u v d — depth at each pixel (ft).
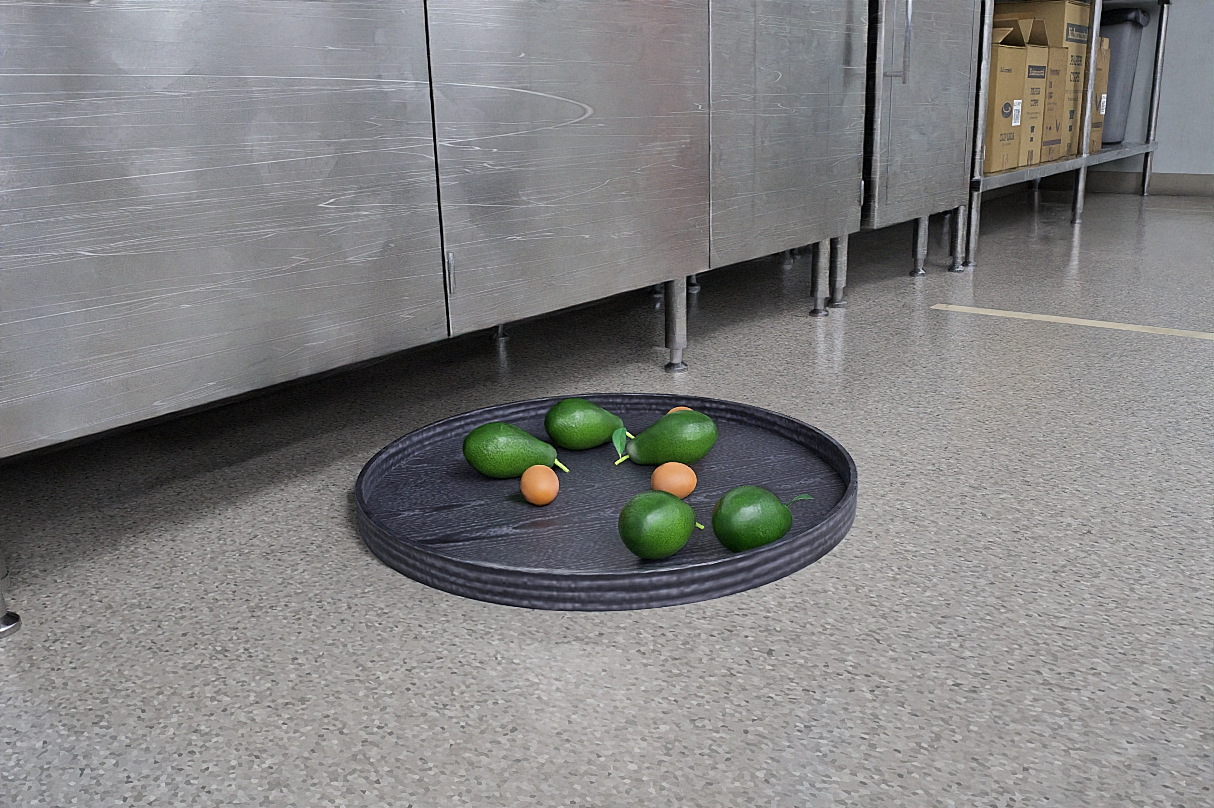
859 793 2.176
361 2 3.372
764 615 2.952
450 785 2.244
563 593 2.994
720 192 5.323
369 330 3.629
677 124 4.920
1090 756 2.264
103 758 2.359
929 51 7.039
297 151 3.273
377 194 3.558
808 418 4.755
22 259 2.655
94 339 2.845
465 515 3.669
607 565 3.239
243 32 3.053
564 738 2.403
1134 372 5.365
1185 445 4.237
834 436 4.492
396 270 3.682
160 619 3.021
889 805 2.134
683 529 3.186
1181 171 14.376
